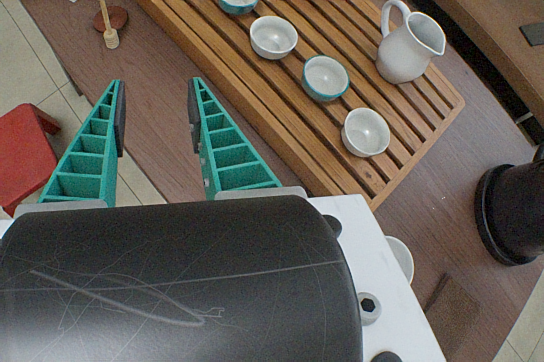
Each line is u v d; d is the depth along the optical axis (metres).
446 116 0.494
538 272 0.518
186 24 0.454
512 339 1.033
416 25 0.429
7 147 0.694
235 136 0.124
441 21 1.331
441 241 0.493
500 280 0.497
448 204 0.513
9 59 0.959
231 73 0.441
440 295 0.458
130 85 0.465
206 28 0.453
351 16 0.510
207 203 0.055
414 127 0.477
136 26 0.493
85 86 0.452
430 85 0.541
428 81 0.512
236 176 0.112
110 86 0.132
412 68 0.432
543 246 0.422
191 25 0.450
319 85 0.454
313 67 0.447
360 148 0.440
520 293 0.499
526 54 0.812
